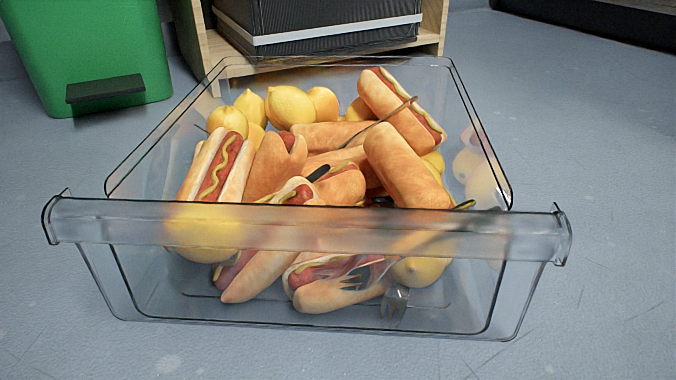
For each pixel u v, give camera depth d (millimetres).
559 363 401
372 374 396
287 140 493
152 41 883
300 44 954
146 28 864
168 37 1223
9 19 767
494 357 407
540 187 642
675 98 907
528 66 1097
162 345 427
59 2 779
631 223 568
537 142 759
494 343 420
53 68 830
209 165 474
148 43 880
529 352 411
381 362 406
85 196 649
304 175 534
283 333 435
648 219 574
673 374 389
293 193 412
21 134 832
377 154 481
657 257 514
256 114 680
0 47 1070
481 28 1424
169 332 439
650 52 1171
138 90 829
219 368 404
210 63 924
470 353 411
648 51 1179
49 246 555
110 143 792
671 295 465
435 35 1140
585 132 787
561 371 394
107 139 806
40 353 422
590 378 388
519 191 635
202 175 465
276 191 516
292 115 611
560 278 489
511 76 1039
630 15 1245
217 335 435
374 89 592
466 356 409
